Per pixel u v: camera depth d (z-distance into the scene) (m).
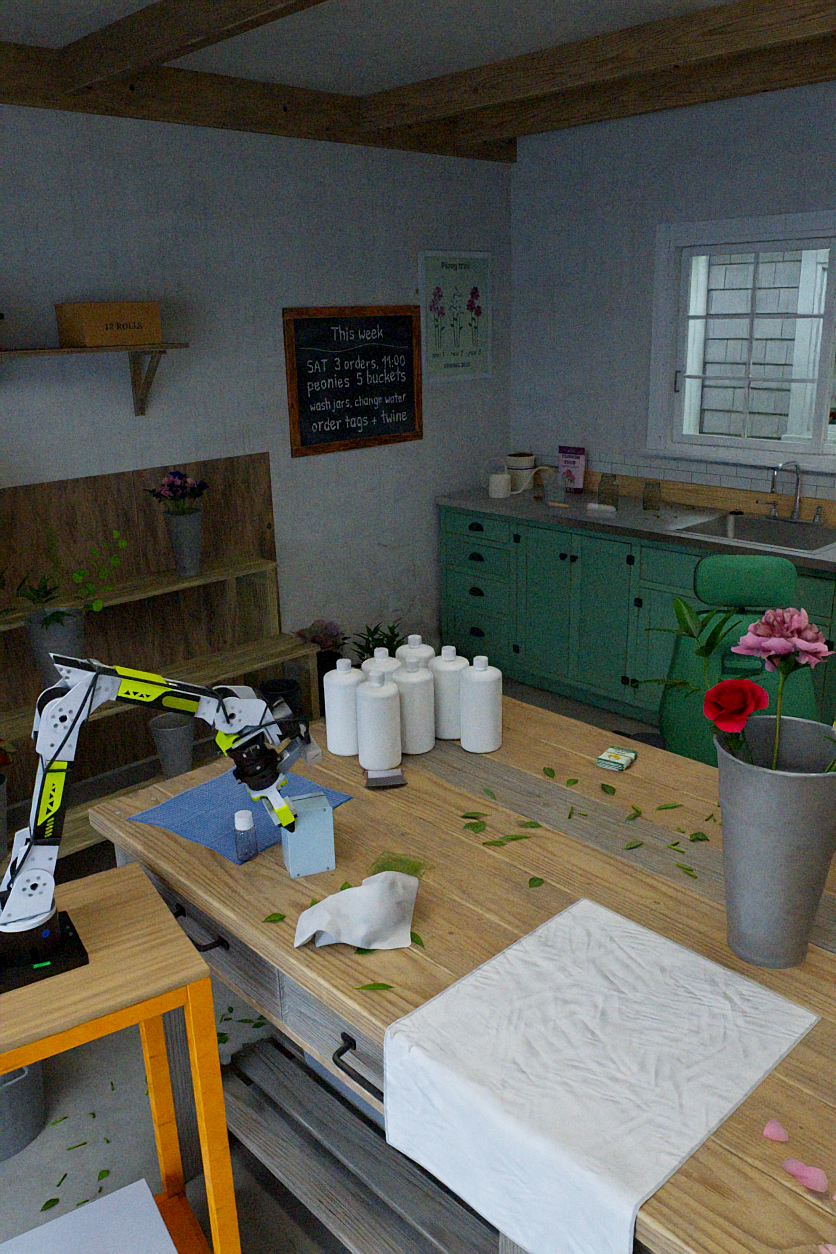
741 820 1.343
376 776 1.973
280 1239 2.008
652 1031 1.288
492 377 5.179
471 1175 1.227
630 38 3.238
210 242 3.903
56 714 1.380
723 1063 1.230
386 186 4.443
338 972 1.423
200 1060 1.491
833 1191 1.047
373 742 2.019
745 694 1.221
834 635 3.655
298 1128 2.286
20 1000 1.395
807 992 1.355
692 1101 1.173
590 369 4.892
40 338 3.522
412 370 4.771
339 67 3.682
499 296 5.090
